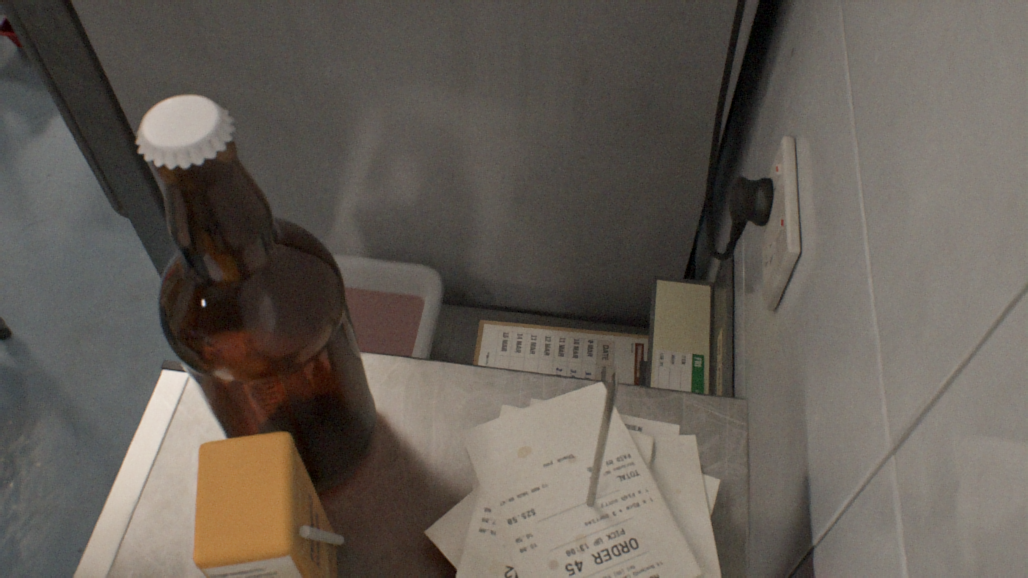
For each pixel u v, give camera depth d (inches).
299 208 42.00
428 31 32.46
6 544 73.81
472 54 33.04
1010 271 12.30
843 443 18.78
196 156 11.41
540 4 30.83
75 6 33.86
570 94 33.94
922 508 14.38
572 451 17.47
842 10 23.22
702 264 45.25
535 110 34.86
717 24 30.47
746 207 27.22
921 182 16.08
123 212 47.13
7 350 84.75
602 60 32.41
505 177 38.23
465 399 19.70
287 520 13.26
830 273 21.35
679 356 35.99
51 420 80.48
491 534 16.67
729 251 29.73
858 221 19.61
